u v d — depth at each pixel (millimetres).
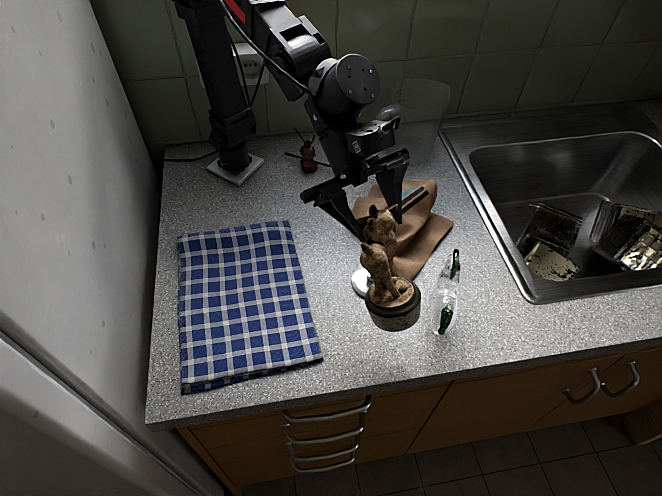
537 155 1065
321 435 987
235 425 827
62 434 470
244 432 870
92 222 611
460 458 1453
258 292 759
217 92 775
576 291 777
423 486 1401
